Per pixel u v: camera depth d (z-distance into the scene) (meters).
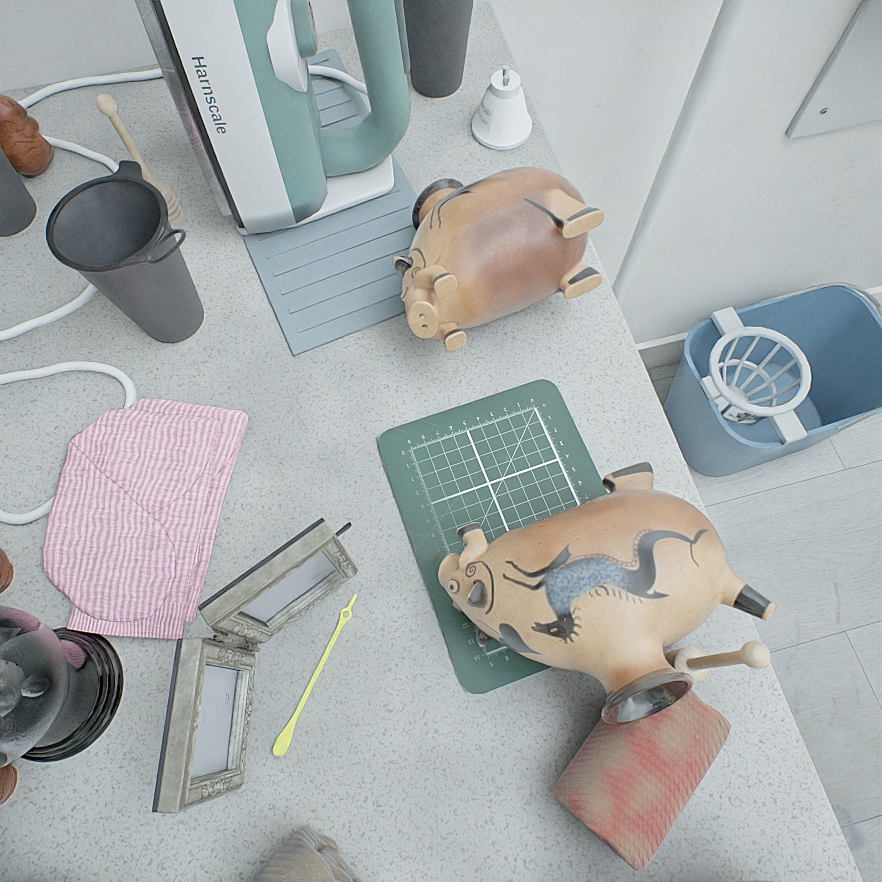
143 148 0.550
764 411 1.134
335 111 0.560
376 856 0.360
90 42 0.561
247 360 0.475
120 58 0.579
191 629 0.405
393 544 0.424
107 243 0.435
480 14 0.608
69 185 0.536
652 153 0.864
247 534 0.427
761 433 1.418
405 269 0.421
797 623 1.275
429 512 0.429
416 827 0.365
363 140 0.491
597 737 0.350
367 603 0.410
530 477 0.437
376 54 0.423
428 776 0.374
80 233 0.414
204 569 0.416
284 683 0.393
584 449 0.444
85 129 0.558
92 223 0.419
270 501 0.435
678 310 1.291
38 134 0.518
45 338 0.482
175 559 0.407
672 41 0.712
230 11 0.367
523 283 0.432
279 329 0.484
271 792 0.372
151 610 0.397
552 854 0.360
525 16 0.641
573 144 0.813
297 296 0.491
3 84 0.574
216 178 0.448
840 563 1.318
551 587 0.325
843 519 1.352
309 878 0.311
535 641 0.335
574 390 0.464
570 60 0.701
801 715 1.214
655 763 0.328
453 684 0.392
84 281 0.501
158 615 0.400
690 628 0.340
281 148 0.444
